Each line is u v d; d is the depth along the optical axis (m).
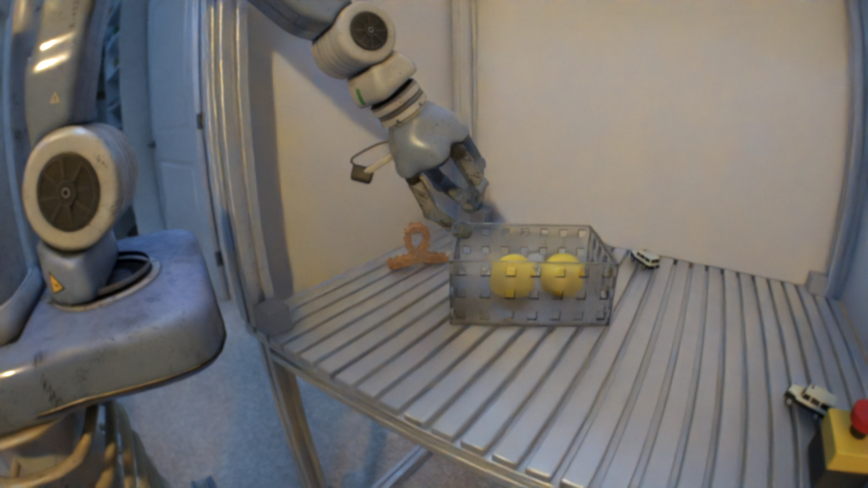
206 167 2.186
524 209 0.928
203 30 1.695
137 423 1.218
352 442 1.289
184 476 1.037
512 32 0.819
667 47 0.651
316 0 0.347
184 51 1.835
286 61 0.544
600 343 0.524
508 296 0.595
